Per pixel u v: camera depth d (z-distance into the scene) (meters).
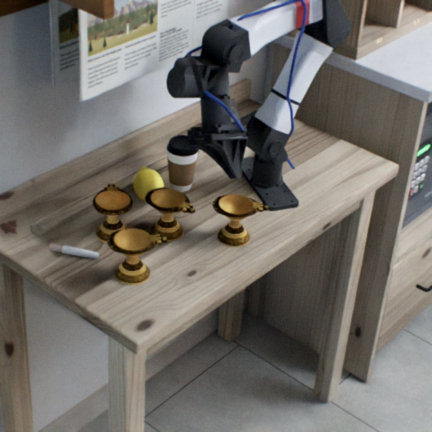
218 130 1.685
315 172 2.034
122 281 1.670
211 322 2.659
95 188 1.925
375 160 2.094
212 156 1.756
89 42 1.606
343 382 2.552
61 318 2.119
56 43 1.651
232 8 2.137
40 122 1.808
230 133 1.732
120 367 1.636
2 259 1.734
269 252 1.778
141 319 1.592
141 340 1.550
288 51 2.275
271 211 1.895
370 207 2.159
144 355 1.650
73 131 1.892
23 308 1.882
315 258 2.497
